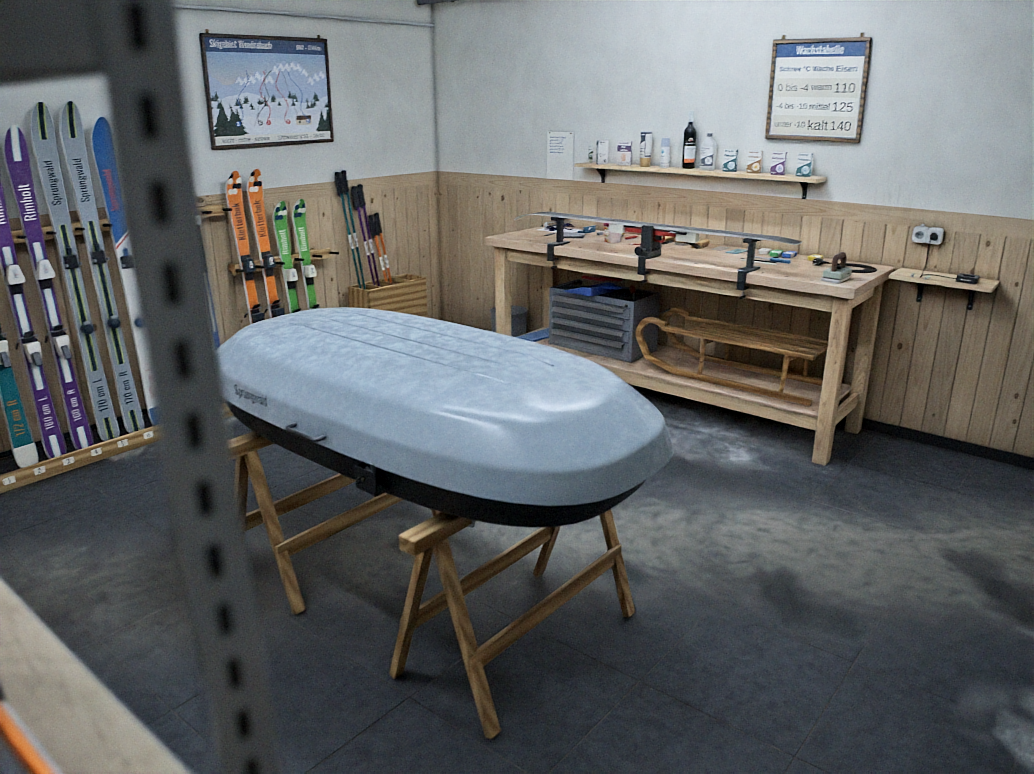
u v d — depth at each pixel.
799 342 4.117
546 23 4.867
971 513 3.379
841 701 2.321
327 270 5.228
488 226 5.623
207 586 0.422
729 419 4.410
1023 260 3.571
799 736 2.194
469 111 5.450
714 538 3.217
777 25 3.995
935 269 3.831
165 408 0.381
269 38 4.503
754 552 3.113
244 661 0.452
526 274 5.518
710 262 4.038
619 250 4.358
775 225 4.295
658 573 2.982
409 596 2.247
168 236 0.363
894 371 4.093
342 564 3.048
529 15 4.930
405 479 2.110
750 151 4.183
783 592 2.855
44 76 0.438
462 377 2.191
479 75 5.310
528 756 2.141
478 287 5.844
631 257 4.182
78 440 3.965
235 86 4.421
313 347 2.485
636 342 4.584
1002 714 2.245
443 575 2.117
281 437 2.461
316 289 5.193
